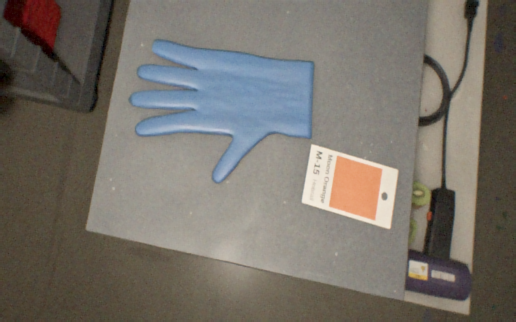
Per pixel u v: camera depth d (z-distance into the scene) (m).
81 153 1.771
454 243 0.833
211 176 0.448
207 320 1.674
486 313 1.682
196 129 0.450
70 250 1.712
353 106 0.460
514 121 1.798
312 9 0.476
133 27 0.472
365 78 0.464
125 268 1.702
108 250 1.712
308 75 0.460
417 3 0.478
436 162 0.857
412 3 0.478
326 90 0.462
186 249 0.437
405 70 0.466
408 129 0.456
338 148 0.453
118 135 0.454
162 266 1.704
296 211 0.443
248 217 0.442
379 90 0.462
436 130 0.867
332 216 0.442
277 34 0.472
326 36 0.471
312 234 0.439
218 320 1.674
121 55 0.467
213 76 0.460
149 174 0.448
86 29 1.613
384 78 0.464
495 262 1.711
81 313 1.676
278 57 0.468
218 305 1.682
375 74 0.465
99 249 1.713
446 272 0.758
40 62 1.239
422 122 0.854
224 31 0.472
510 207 1.744
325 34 0.472
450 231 0.795
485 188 1.755
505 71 1.831
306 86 0.459
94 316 1.674
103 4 1.611
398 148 0.453
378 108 0.459
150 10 0.475
